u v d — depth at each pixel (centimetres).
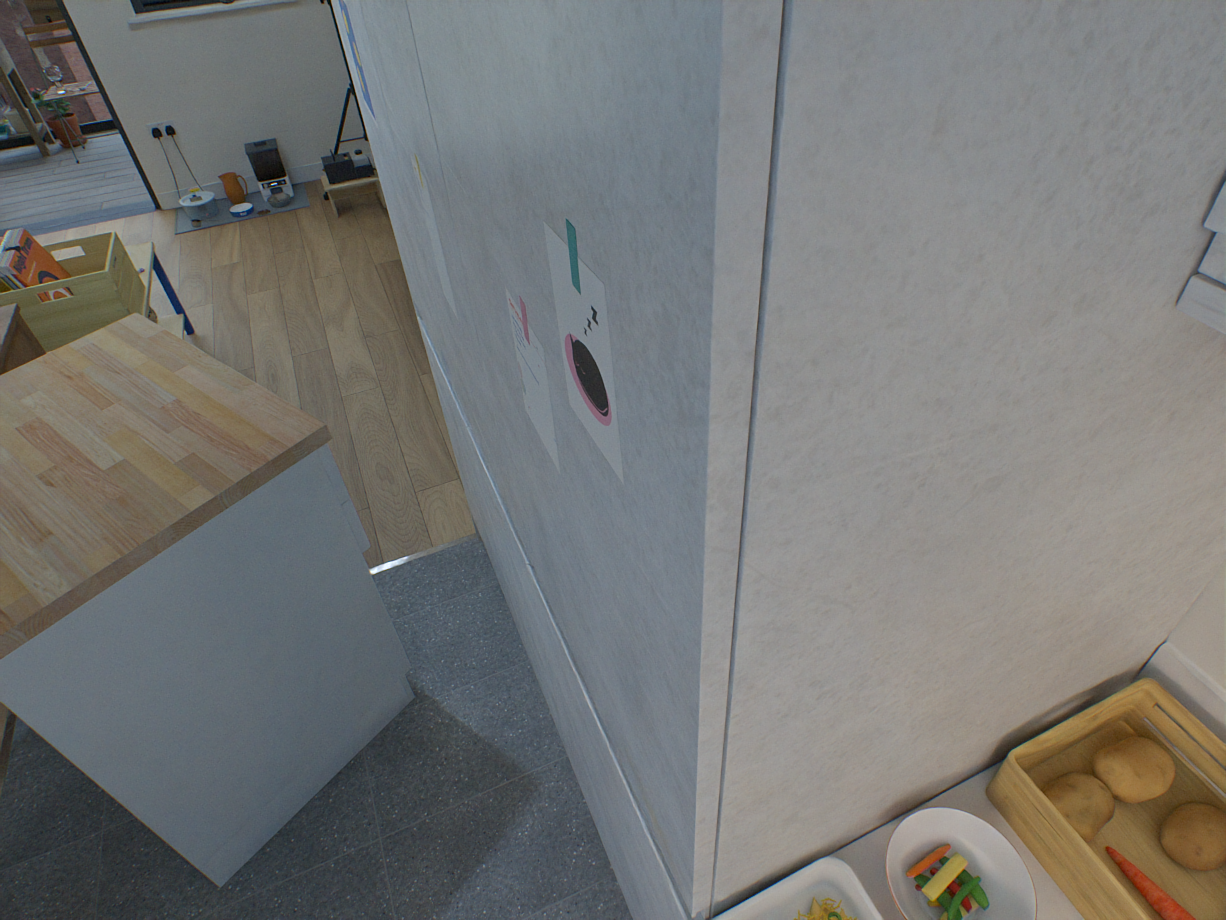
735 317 30.2
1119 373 45.9
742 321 30.5
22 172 518.2
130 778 138.2
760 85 24.5
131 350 167.3
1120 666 90.0
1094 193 34.6
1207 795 86.8
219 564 136.7
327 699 174.3
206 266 398.1
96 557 121.1
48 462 139.5
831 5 23.6
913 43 25.7
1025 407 43.7
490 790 182.8
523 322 64.7
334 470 150.4
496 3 43.6
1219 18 31.1
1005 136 30.1
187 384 156.4
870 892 82.7
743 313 30.3
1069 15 27.8
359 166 428.5
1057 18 27.6
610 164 34.8
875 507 43.4
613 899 163.7
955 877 79.6
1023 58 28.1
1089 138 32.2
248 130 451.3
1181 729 92.0
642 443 43.6
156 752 140.8
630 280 37.1
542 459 77.8
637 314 37.6
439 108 70.9
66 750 125.7
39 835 179.0
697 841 65.8
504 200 57.4
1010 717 83.1
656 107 28.6
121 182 494.9
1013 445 45.8
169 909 165.7
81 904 167.2
